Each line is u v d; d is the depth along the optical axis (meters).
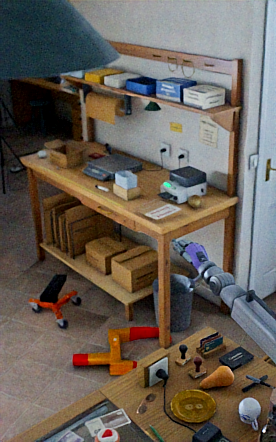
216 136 3.539
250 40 3.119
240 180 3.494
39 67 0.897
